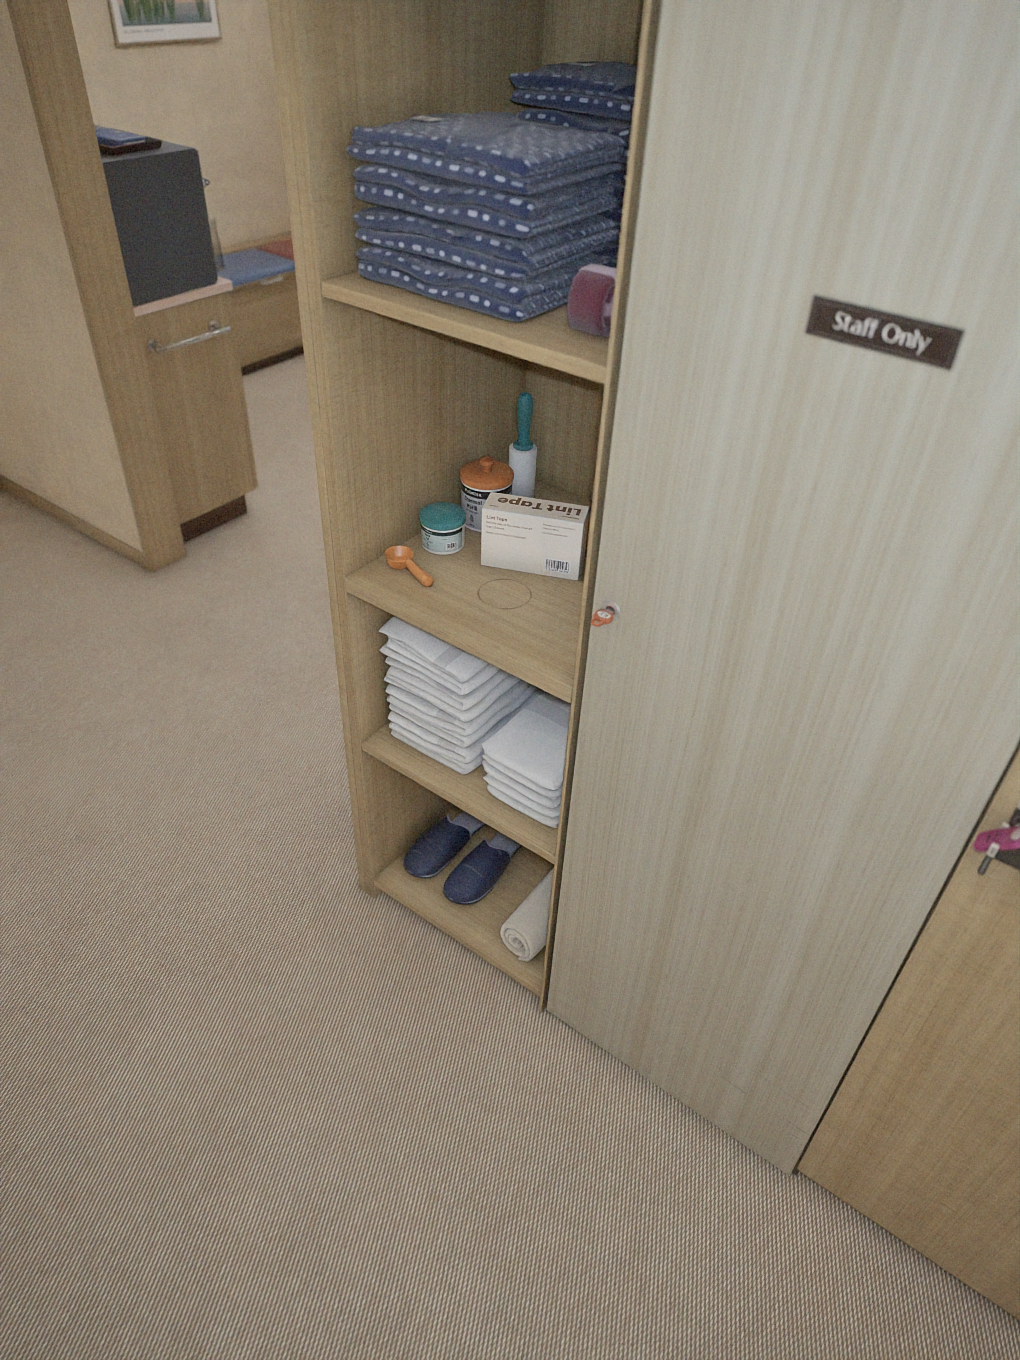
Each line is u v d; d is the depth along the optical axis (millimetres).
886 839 1141
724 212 885
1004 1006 1160
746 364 946
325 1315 1467
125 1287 1485
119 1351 1419
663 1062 1703
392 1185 1621
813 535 996
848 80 772
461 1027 1857
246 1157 1647
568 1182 1638
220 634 2821
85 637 2781
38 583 2988
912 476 902
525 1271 1527
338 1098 1736
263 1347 1431
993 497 867
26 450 3185
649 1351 1449
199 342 2923
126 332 2640
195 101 4051
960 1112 1301
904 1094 1352
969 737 1005
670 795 1335
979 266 782
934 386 850
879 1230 1599
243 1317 1460
